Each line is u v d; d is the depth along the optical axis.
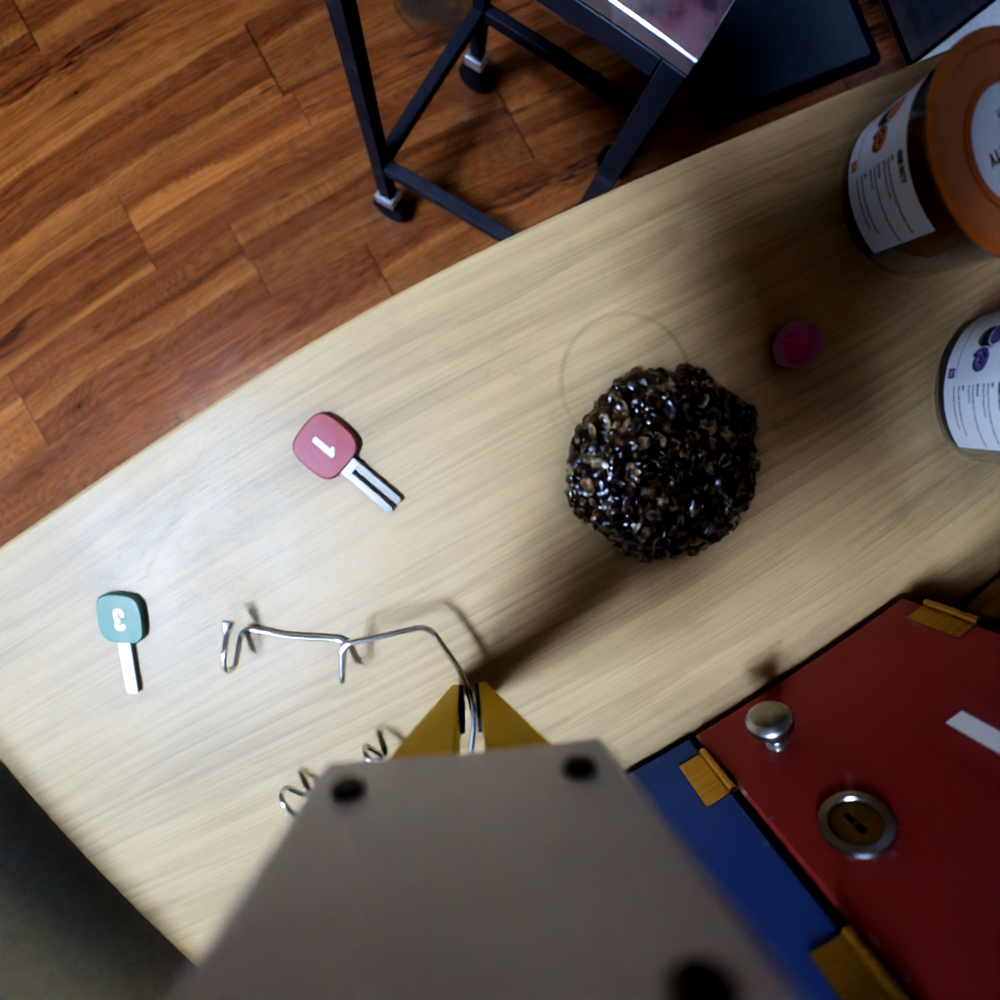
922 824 0.131
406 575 0.199
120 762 0.201
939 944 0.103
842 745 0.173
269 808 0.212
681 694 0.223
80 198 0.819
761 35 0.887
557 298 0.187
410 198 0.891
